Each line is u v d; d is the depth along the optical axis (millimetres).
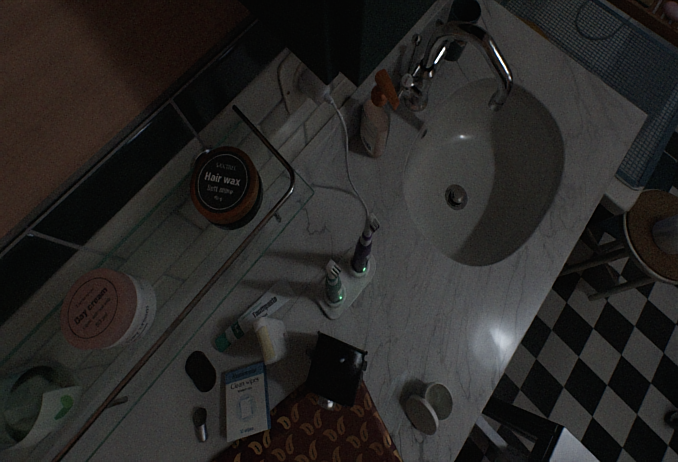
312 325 534
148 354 251
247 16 292
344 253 570
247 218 300
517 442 1238
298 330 531
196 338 527
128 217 307
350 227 584
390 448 481
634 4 1073
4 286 242
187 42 260
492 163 802
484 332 532
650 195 1051
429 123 704
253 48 306
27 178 222
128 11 212
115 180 267
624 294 1403
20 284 252
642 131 987
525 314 540
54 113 212
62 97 210
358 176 613
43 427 226
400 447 483
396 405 499
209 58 280
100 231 290
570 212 594
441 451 482
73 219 256
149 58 242
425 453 481
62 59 198
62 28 189
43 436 230
